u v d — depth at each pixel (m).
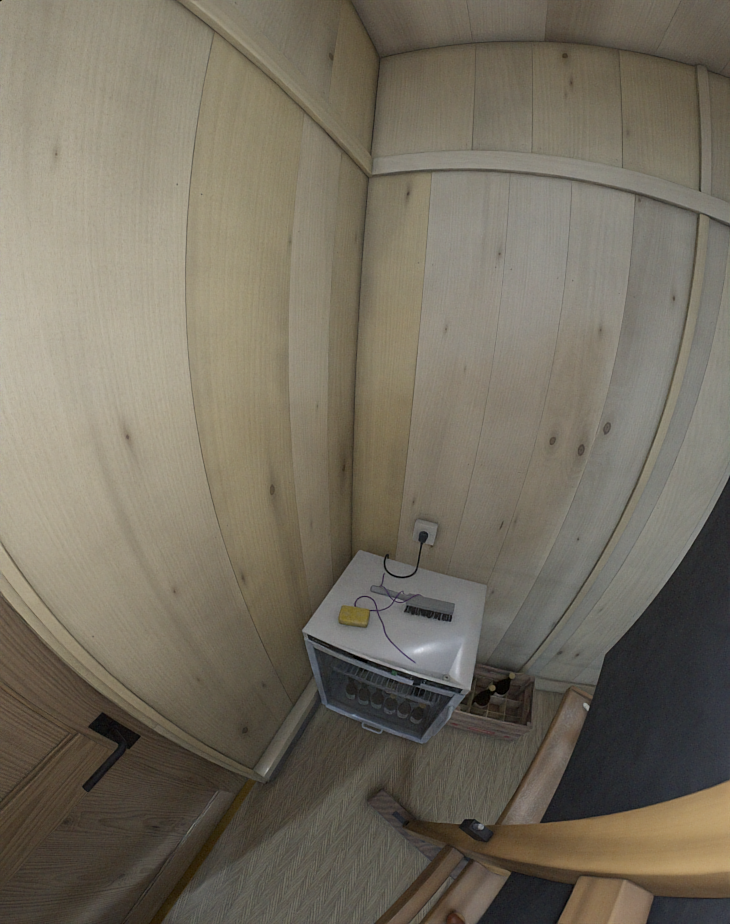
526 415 0.813
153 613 0.375
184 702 0.433
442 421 0.920
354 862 0.539
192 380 0.394
